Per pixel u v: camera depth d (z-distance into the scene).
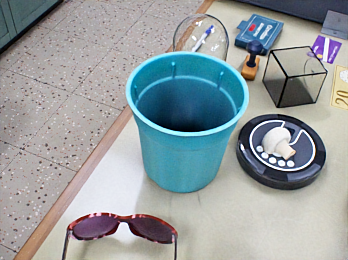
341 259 0.576
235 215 0.615
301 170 0.641
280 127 0.660
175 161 0.566
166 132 0.506
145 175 0.655
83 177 0.648
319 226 0.609
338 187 0.658
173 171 0.587
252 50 0.784
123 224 0.595
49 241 0.572
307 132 0.695
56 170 1.766
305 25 0.961
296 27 0.953
